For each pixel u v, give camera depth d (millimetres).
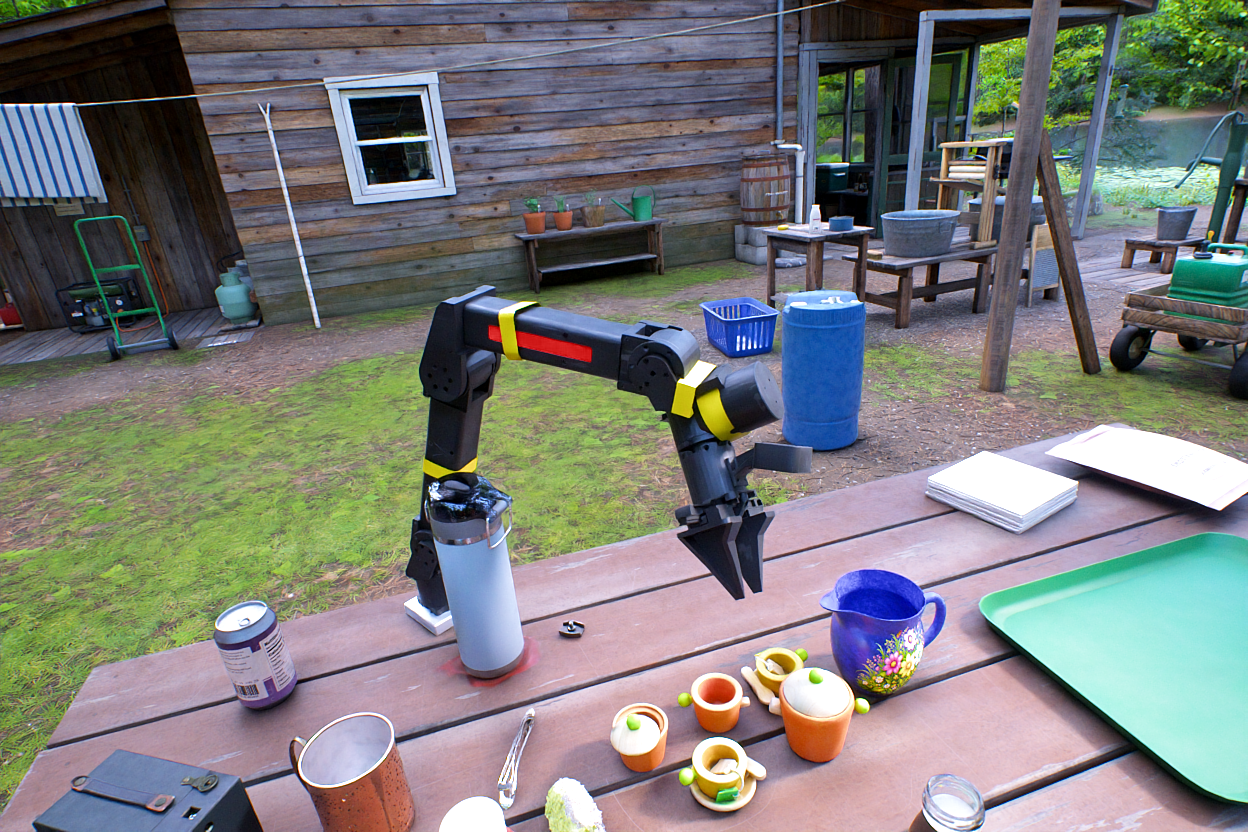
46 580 2553
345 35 5927
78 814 572
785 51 7356
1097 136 6965
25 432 4165
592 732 749
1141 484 1090
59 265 7100
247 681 792
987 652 813
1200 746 671
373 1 5911
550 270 6910
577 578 1019
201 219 7397
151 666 910
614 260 7148
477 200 6780
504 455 3286
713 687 759
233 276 6424
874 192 8306
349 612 985
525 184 6892
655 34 6824
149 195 7162
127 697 858
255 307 6626
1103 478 1168
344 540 2654
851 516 1119
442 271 6897
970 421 3222
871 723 730
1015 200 3175
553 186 6994
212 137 5849
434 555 878
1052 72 16331
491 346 731
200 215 7382
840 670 767
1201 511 1052
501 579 790
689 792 671
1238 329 3065
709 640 871
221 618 797
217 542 2718
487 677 827
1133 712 714
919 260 4599
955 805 512
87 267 7190
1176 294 3342
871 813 635
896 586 775
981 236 4768
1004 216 3244
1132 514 1059
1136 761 663
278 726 793
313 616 983
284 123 5992
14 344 6674
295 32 5797
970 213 4851
